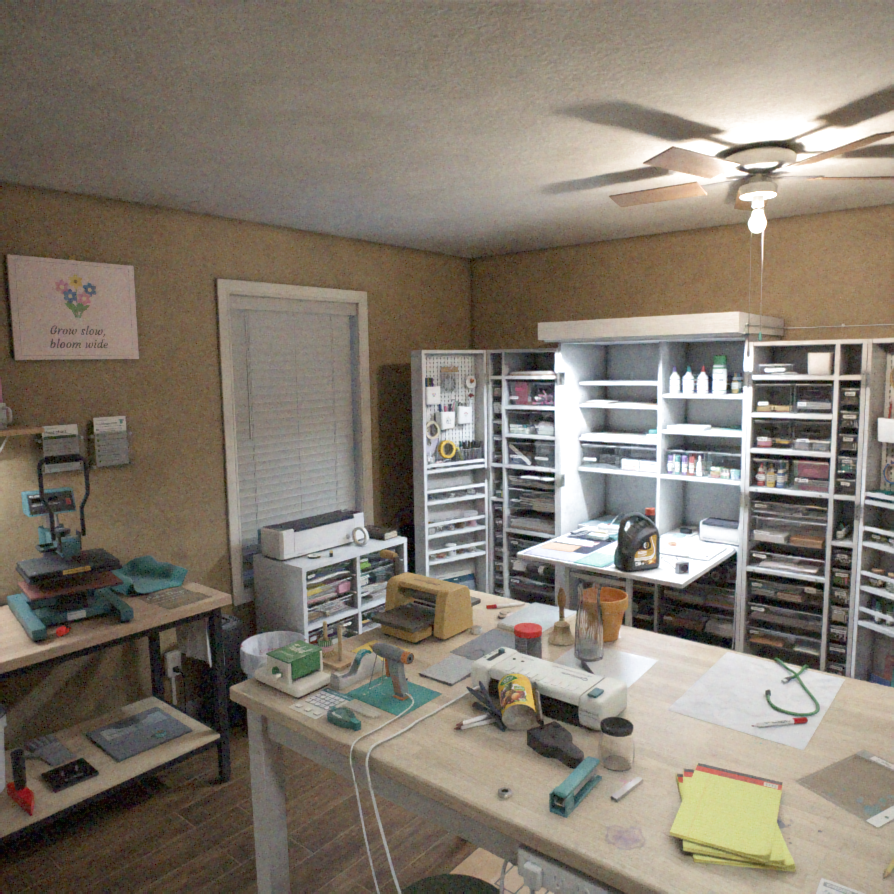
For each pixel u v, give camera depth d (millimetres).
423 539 4122
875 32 1568
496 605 2360
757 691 1727
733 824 1192
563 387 3961
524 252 4666
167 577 3031
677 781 1362
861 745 1473
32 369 2820
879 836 1186
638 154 2507
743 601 3414
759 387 3385
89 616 2575
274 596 3573
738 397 3529
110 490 3095
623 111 2071
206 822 2667
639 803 1298
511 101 1980
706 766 1376
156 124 2107
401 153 2456
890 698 1674
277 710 1682
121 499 3135
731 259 3839
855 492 3168
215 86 1832
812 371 3149
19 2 1378
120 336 3069
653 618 3999
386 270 4324
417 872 2386
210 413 3454
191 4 1410
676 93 1933
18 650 2307
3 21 1452
